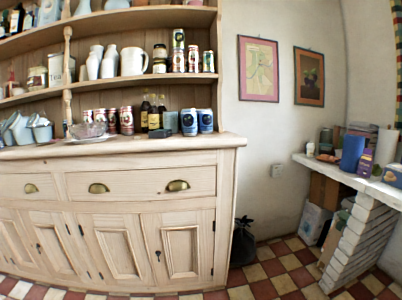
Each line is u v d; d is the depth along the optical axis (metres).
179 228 0.726
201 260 0.806
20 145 0.684
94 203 0.651
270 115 1.013
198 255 0.784
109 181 0.638
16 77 0.694
